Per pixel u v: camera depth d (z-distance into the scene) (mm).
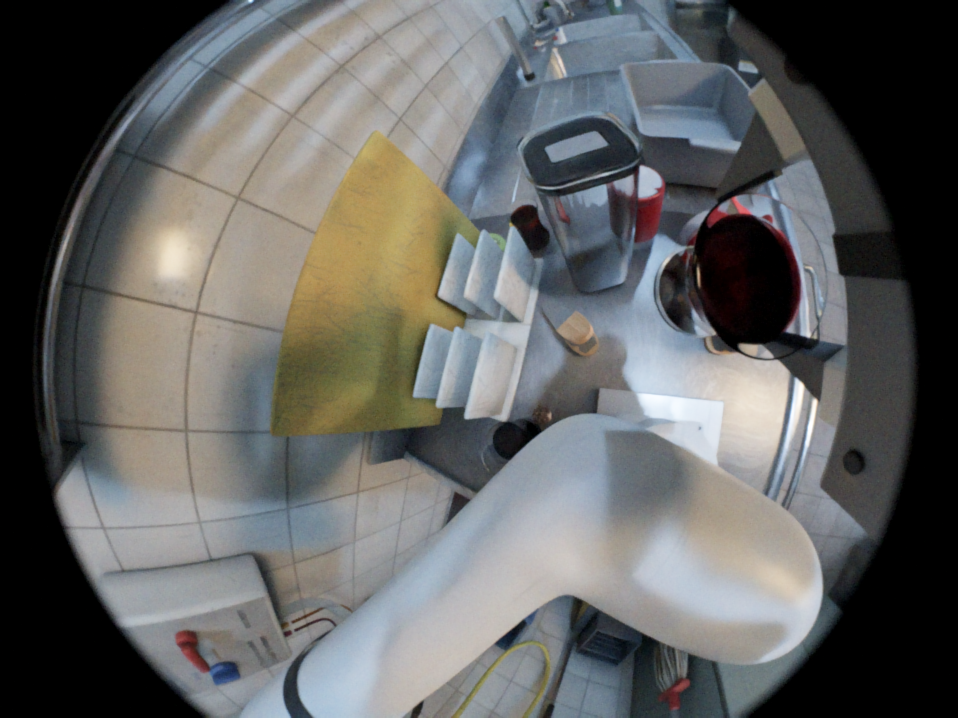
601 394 300
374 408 303
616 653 423
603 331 320
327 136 207
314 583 313
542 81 443
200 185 107
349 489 391
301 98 146
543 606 796
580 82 370
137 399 96
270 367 248
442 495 693
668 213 269
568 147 140
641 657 382
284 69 100
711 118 186
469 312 412
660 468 57
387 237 260
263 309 225
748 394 192
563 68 531
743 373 199
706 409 218
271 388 253
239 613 117
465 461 415
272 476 259
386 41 168
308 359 214
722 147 128
